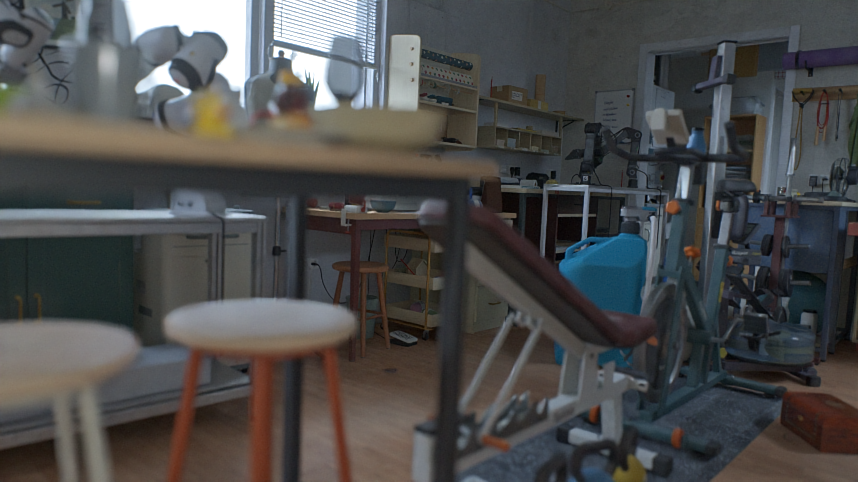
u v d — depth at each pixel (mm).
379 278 3356
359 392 2675
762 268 3536
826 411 2285
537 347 3592
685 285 2449
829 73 4209
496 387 2826
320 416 2380
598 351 1919
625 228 3289
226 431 2199
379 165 836
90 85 671
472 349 3482
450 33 4320
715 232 3111
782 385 3053
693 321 2738
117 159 620
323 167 802
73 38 2592
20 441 1780
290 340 936
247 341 919
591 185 3880
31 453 1961
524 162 5139
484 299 3882
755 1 4490
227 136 669
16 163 557
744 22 4543
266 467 1242
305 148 744
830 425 2235
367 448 2109
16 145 529
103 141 576
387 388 2745
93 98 673
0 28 1813
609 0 5177
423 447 1356
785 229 3595
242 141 682
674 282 2409
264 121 2861
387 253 3801
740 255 3125
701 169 2401
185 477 1848
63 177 586
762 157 6491
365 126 920
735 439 2306
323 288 3691
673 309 2304
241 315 1057
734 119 6604
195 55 1892
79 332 891
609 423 2060
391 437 2210
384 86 3907
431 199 973
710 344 2622
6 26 1818
